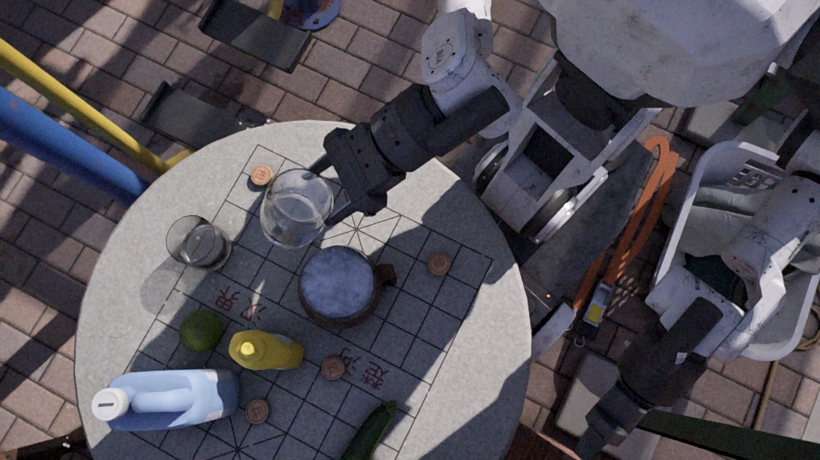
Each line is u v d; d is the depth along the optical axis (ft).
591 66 2.389
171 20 6.686
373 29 6.579
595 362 5.574
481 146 5.658
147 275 3.666
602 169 5.004
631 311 5.839
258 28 5.880
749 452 3.035
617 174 5.556
